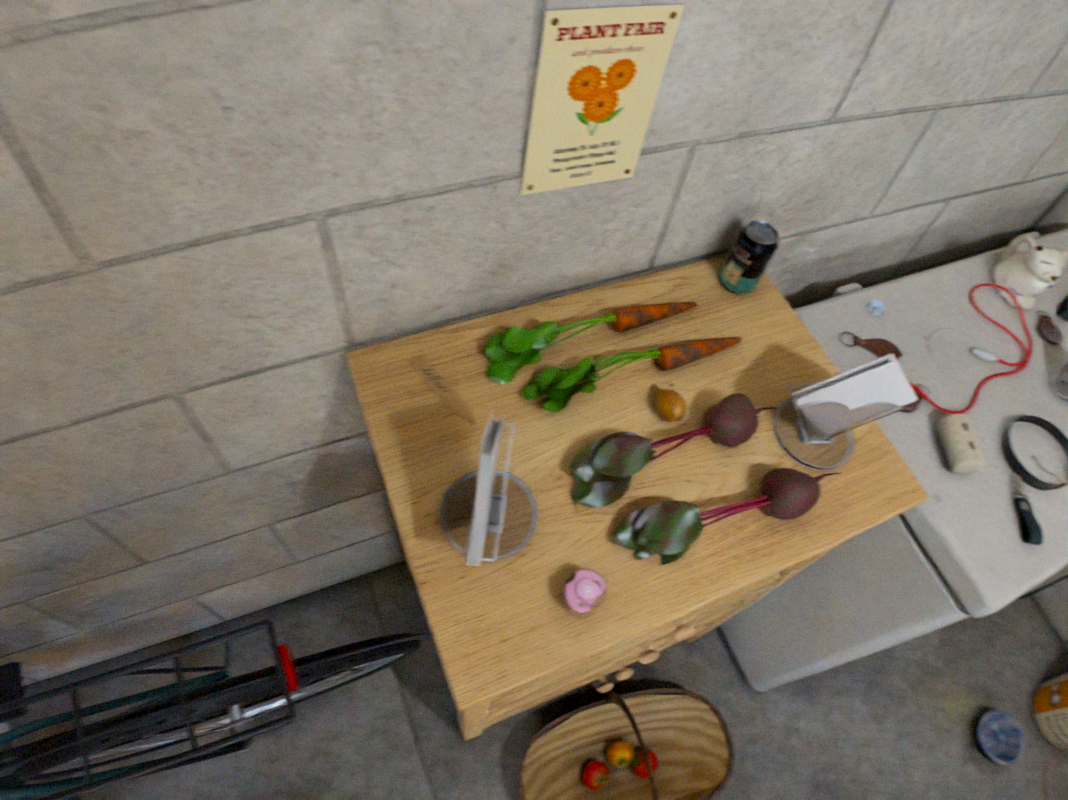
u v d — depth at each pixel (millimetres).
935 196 1100
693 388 836
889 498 773
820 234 1052
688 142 755
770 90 728
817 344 898
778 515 722
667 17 592
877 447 812
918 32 734
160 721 751
